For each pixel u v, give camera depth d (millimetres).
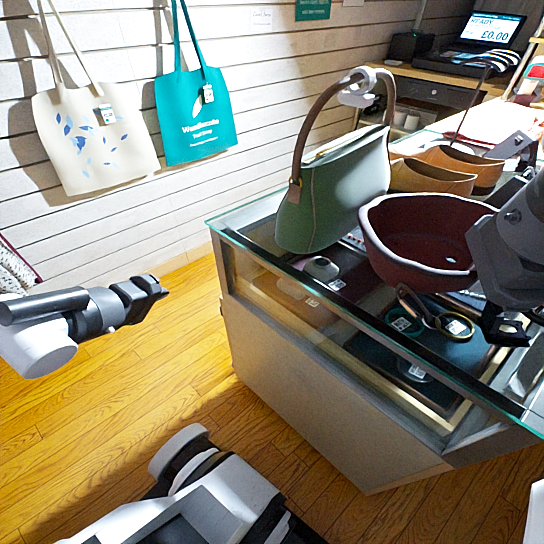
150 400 1211
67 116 954
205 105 1231
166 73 1107
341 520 950
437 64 1550
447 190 591
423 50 1723
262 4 1192
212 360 1343
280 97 1502
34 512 949
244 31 1197
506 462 1070
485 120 964
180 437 945
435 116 1858
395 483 702
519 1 1766
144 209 1385
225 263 661
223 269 675
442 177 641
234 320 825
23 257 1165
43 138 945
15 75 857
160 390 1241
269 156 1695
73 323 434
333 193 465
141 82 1072
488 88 1423
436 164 704
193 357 1351
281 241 519
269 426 1148
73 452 1075
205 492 480
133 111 1071
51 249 1217
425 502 985
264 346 779
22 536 903
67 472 1031
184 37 1075
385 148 546
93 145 1046
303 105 1631
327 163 431
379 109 2065
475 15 1576
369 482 828
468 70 1480
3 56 818
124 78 1032
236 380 1278
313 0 1300
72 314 436
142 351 1369
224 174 1565
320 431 868
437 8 1866
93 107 991
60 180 1054
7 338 372
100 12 902
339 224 498
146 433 1123
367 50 1694
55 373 1286
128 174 1196
